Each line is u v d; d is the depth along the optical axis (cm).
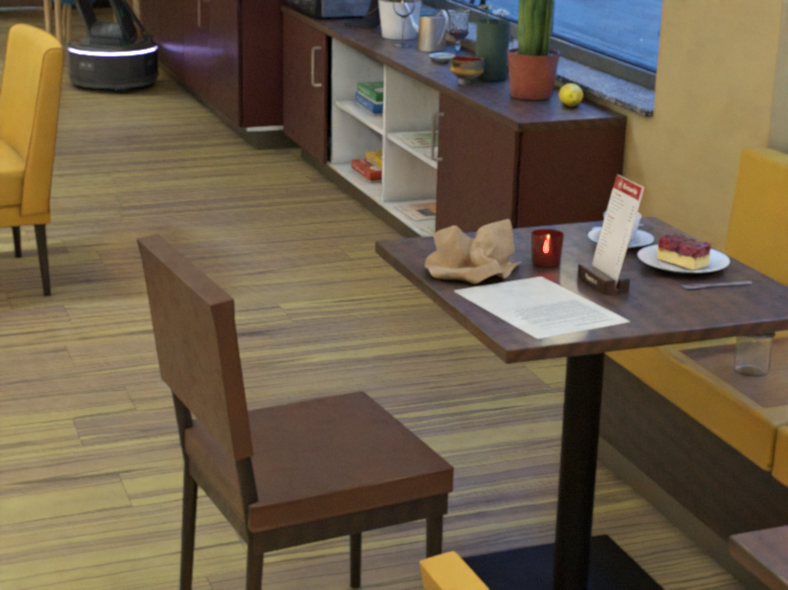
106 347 466.3
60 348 464.6
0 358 455.6
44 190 495.8
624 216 294.0
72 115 785.9
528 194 464.2
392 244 322.7
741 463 322.9
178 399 295.1
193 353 267.5
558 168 465.0
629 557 343.1
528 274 304.7
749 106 403.8
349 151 648.6
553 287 297.0
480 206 489.0
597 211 474.9
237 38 699.4
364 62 638.0
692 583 334.8
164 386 437.3
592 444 315.0
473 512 365.4
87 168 679.8
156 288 281.2
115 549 344.1
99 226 592.2
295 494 271.2
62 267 541.5
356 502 275.6
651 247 318.2
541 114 466.5
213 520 358.7
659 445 356.1
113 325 485.2
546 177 464.5
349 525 277.7
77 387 435.2
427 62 550.0
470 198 496.3
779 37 388.2
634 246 325.0
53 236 578.0
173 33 831.9
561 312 282.9
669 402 349.7
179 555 342.1
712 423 327.7
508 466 390.6
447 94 506.1
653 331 274.1
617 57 507.2
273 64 707.3
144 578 331.9
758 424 311.0
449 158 510.4
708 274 307.2
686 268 308.9
